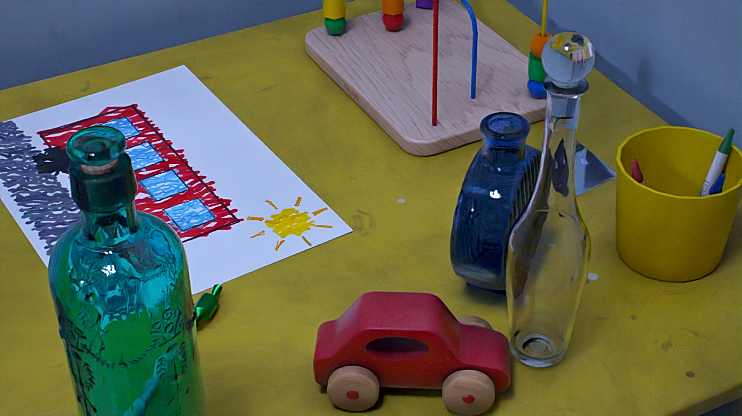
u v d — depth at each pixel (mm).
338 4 1143
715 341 850
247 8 1255
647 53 1139
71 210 983
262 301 892
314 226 960
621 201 887
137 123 1082
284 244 943
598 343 851
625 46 1167
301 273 916
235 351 851
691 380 821
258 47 1184
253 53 1176
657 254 885
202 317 868
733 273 906
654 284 898
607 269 913
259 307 887
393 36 1163
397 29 1168
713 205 852
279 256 932
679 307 878
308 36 1167
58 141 1061
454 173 1013
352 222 964
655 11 1110
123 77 1145
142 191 1001
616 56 1185
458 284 903
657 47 1122
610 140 1047
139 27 1212
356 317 791
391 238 947
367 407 799
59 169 1028
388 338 805
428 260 925
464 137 1038
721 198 850
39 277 919
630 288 895
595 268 914
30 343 862
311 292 899
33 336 868
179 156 1040
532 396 812
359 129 1068
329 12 1148
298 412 805
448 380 787
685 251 878
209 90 1122
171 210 980
